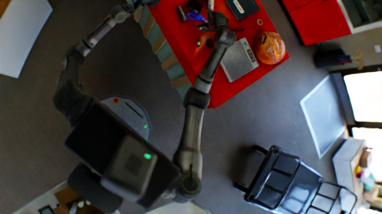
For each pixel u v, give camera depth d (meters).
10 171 1.612
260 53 1.353
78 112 0.663
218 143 2.300
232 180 2.344
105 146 0.660
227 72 1.309
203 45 1.306
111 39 1.995
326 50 2.722
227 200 2.324
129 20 2.049
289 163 2.241
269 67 1.447
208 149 2.265
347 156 2.602
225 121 2.328
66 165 1.830
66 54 0.980
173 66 1.654
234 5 1.358
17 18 1.234
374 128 2.473
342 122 2.978
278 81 2.556
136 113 1.807
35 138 1.738
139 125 1.812
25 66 1.716
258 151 2.388
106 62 1.980
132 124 1.795
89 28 1.928
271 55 1.344
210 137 2.274
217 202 2.287
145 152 0.539
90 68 1.933
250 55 1.368
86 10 1.915
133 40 2.060
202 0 1.312
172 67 1.689
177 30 1.260
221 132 2.312
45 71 1.789
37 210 1.085
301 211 2.326
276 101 2.539
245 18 1.402
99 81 1.958
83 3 1.903
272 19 2.566
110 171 0.453
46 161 1.765
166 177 0.716
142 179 0.488
